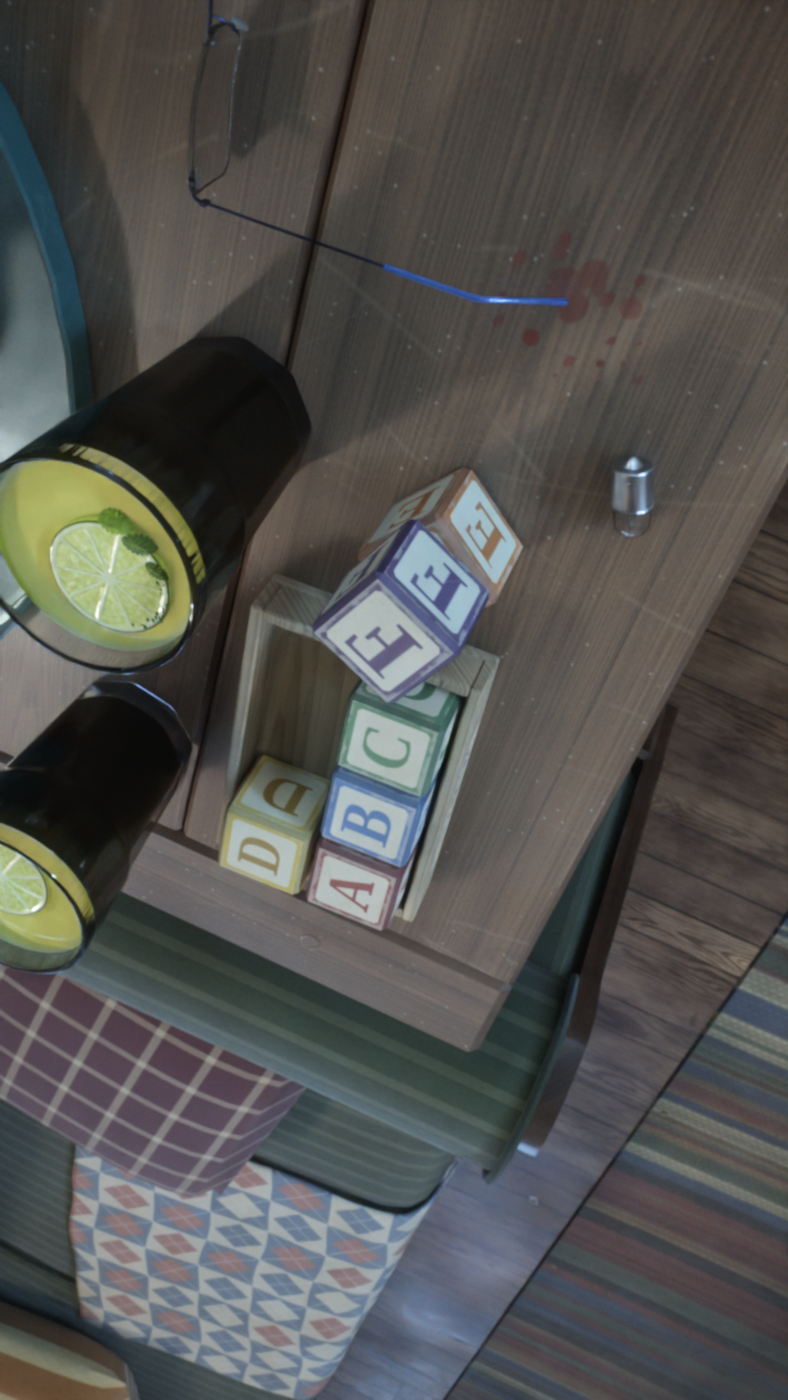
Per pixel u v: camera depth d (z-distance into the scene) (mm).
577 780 601
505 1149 925
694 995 1764
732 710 1477
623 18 413
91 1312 1849
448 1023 734
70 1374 1800
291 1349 1745
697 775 1546
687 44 412
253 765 641
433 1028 741
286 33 449
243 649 619
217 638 622
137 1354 1898
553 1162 2086
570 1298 2296
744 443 482
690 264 451
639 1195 2057
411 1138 1379
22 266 530
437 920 687
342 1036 932
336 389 523
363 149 463
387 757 563
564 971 1015
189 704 653
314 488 553
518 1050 928
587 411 494
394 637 477
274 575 585
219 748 664
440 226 471
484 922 677
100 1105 1248
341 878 618
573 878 1082
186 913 751
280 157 475
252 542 581
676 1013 1795
